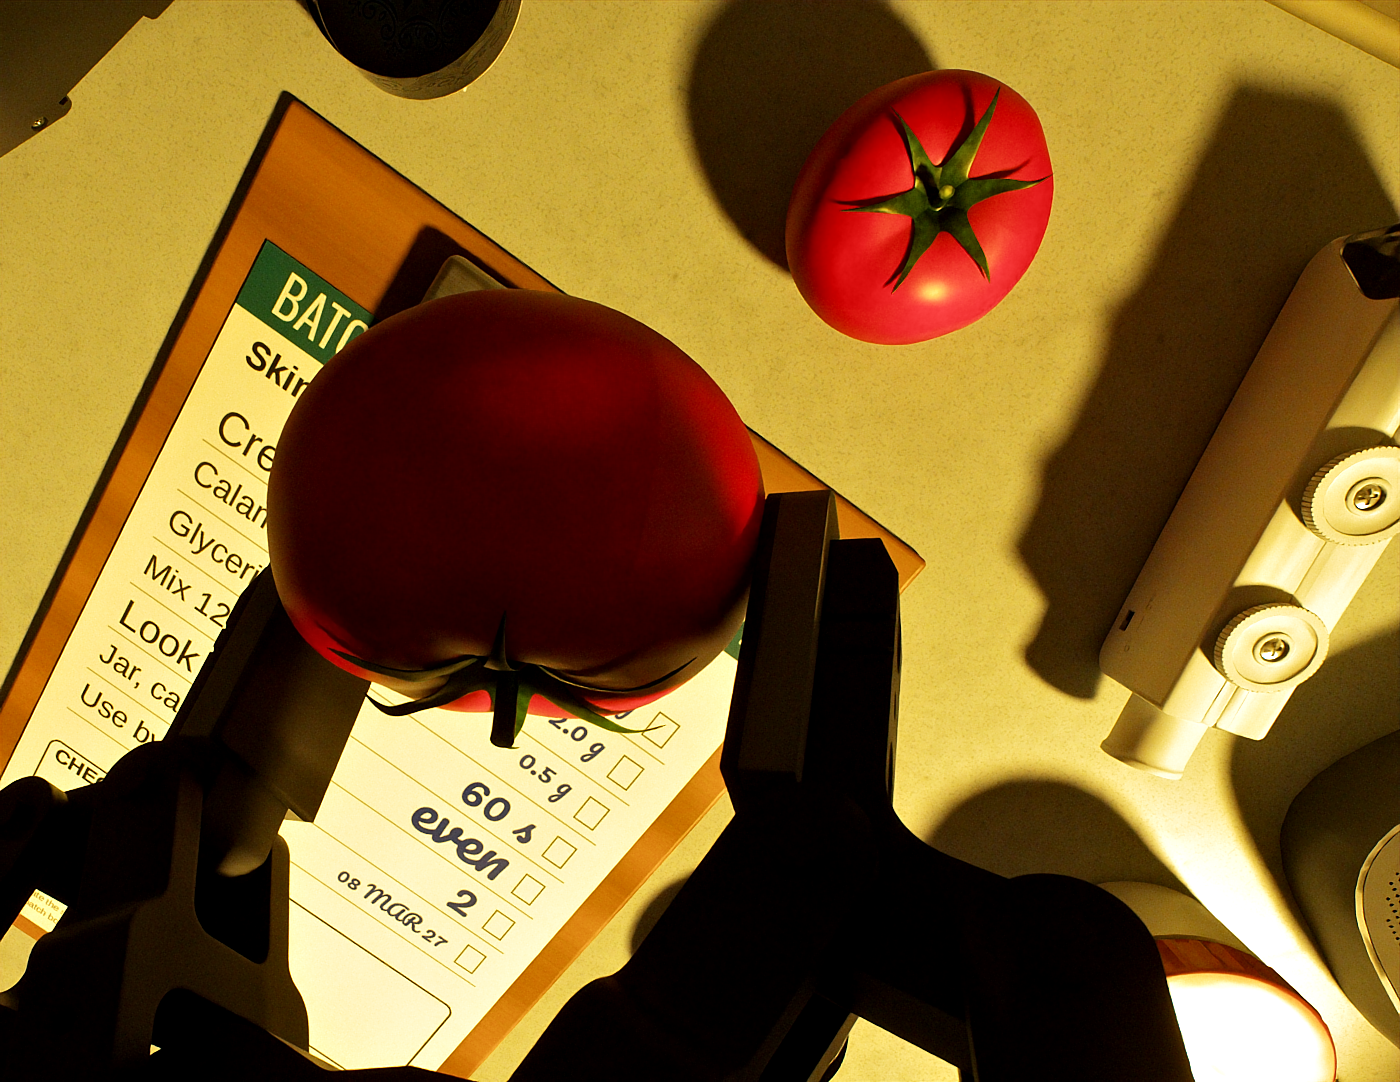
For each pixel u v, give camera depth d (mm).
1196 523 239
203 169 266
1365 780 255
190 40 256
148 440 290
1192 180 229
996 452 255
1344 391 203
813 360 256
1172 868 285
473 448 81
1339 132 221
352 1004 348
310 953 343
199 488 292
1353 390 203
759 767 80
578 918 320
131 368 289
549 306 88
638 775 298
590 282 259
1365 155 222
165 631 310
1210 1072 252
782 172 242
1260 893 283
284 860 122
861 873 71
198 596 304
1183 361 241
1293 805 271
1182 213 231
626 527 83
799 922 70
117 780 106
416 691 112
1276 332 232
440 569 84
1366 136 221
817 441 262
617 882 313
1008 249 204
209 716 110
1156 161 229
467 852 318
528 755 302
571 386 82
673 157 245
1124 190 231
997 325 245
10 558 317
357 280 264
